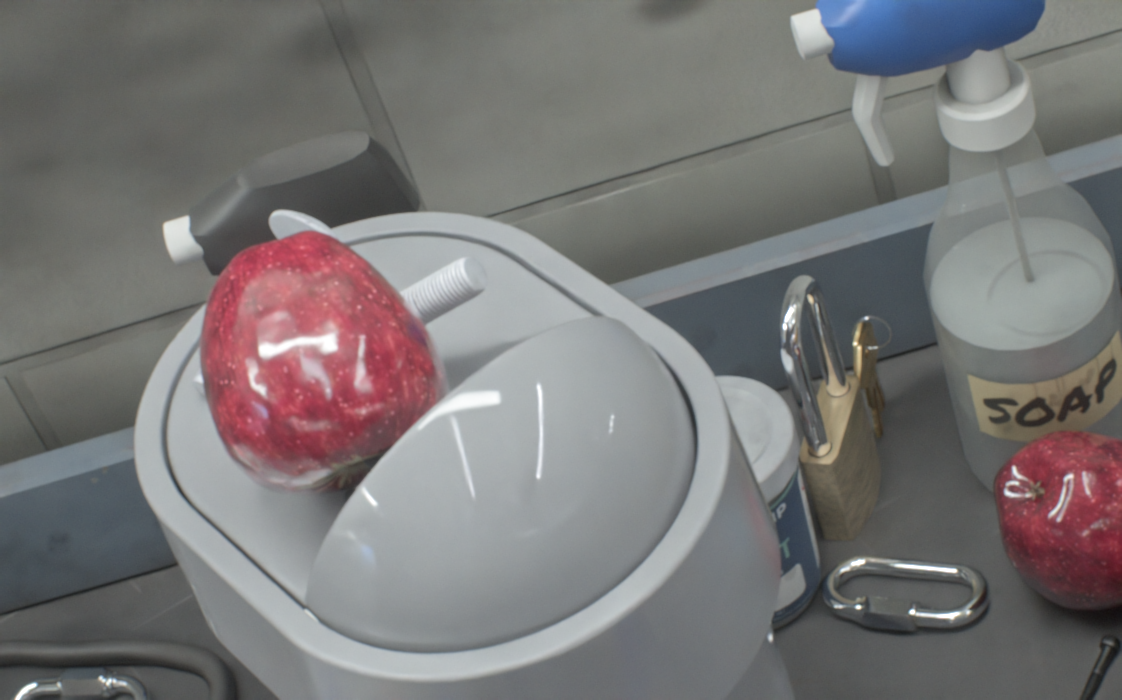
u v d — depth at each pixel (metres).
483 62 1.171
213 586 0.887
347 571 0.822
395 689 0.823
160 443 0.917
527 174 1.217
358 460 0.827
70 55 1.137
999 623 1.149
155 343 1.254
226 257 1.037
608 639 0.816
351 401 0.814
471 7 1.150
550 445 0.810
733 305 1.233
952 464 1.217
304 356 0.816
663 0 1.161
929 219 1.216
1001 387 1.128
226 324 0.832
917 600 1.169
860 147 1.233
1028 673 1.127
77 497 1.258
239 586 0.862
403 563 0.811
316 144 1.030
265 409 0.818
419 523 0.808
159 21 1.132
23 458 1.292
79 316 1.236
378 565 0.815
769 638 0.922
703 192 1.238
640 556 0.827
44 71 1.140
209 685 1.229
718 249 1.263
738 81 1.197
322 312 0.822
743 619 0.860
